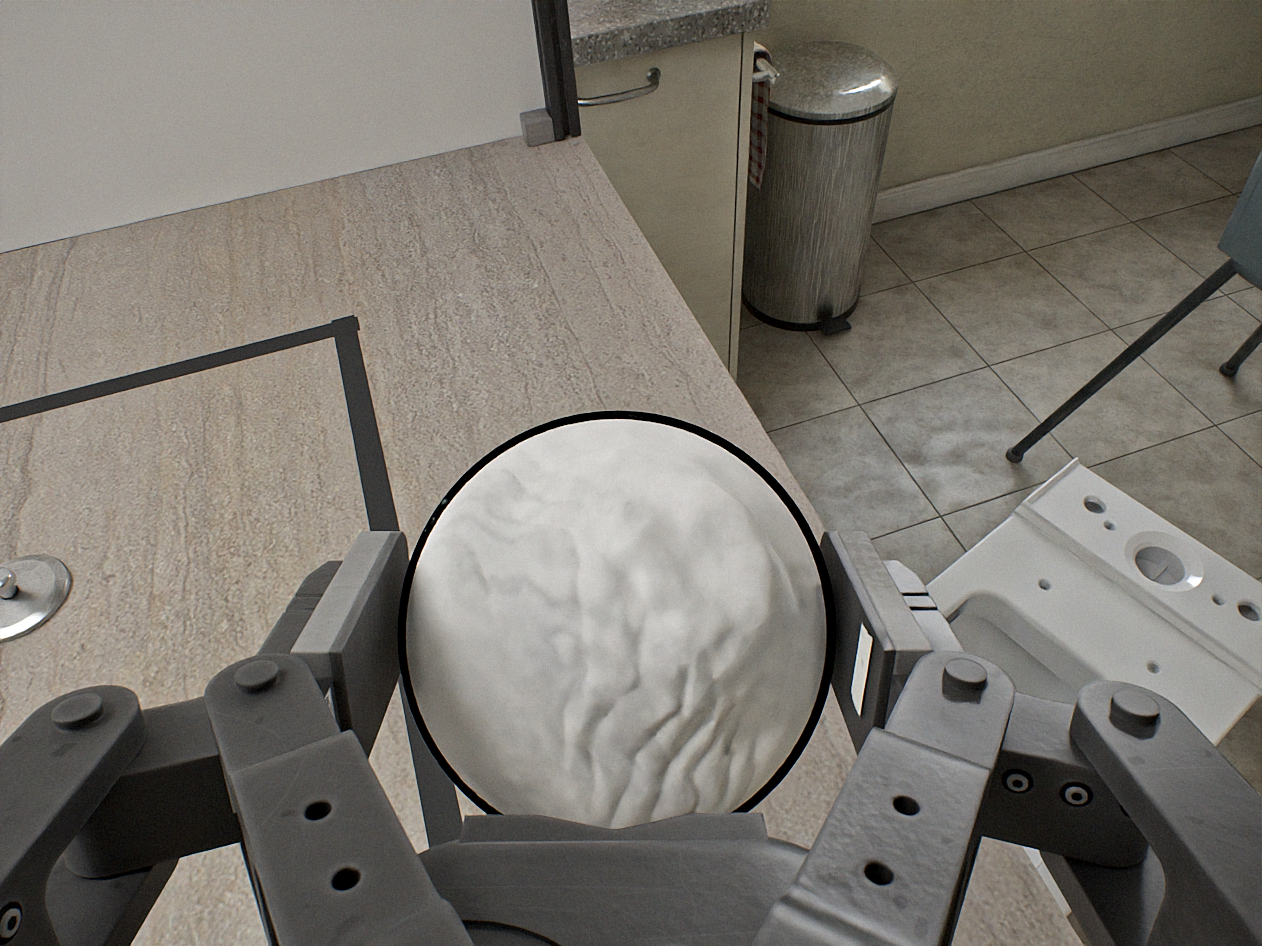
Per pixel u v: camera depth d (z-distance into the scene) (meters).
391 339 0.729
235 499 0.623
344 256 0.810
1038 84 2.173
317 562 0.583
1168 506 1.670
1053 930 0.418
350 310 0.757
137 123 0.801
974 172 2.299
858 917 0.070
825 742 0.484
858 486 1.741
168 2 0.741
